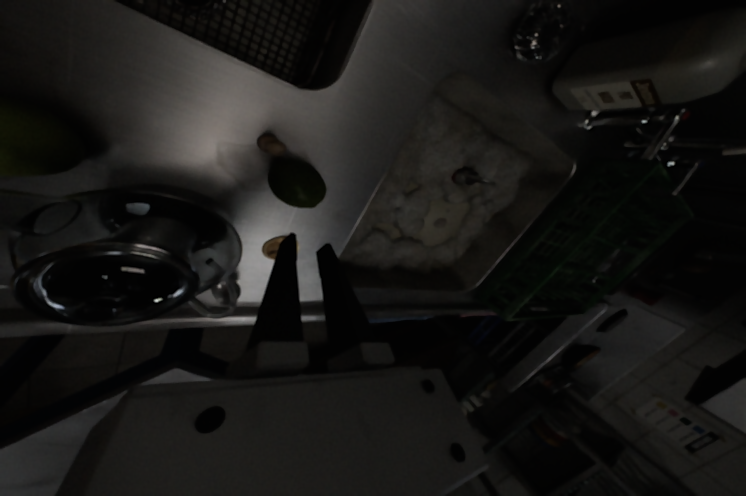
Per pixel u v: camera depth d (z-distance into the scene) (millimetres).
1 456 306
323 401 79
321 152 281
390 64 259
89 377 1268
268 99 234
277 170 235
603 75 299
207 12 314
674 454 1409
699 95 273
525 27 273
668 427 1448
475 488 2170
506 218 596
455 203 531
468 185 472
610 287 787
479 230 608
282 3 337
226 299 318
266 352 83
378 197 430
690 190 808
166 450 52
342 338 124
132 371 358
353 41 237
